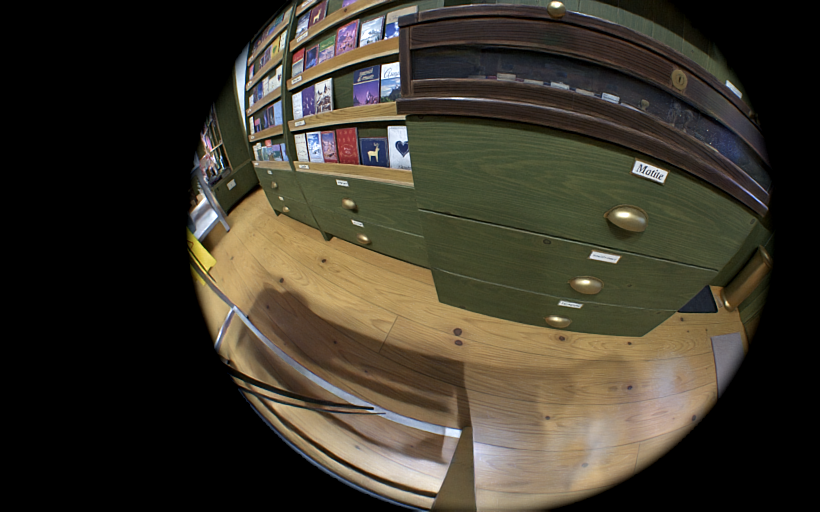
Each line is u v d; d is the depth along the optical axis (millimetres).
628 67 181
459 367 647
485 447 407
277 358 481
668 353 592
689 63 126
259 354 447
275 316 634
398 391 545
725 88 110
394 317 781
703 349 532
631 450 290
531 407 526
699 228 280
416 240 780
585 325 616
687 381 440
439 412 504
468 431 372
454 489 67
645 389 494
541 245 432
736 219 222
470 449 204
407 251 850
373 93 509
